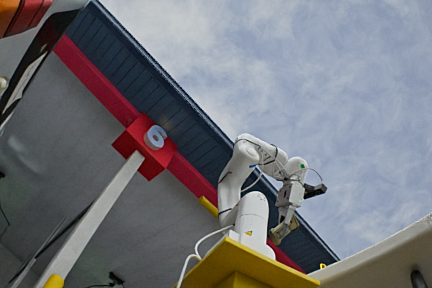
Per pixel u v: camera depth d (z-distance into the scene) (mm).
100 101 3532
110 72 3414
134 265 5647
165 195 4418
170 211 4577
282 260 4406
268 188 3828
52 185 4904
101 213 2388
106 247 5523
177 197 4391
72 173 4611
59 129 4185
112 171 4387
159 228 4846
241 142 907
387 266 470
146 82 3401
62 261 1838
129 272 5851
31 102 4034
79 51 3302
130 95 3526
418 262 454
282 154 963
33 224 5826
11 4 575
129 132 3166
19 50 869
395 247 451
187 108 3457
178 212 4553
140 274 5793
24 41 846
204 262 483
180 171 3845
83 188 4740
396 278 485
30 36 864
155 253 5257
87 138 4158
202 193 3967
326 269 541
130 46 3183
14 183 5205
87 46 3285
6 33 665
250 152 860
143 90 3460
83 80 3422
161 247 5118
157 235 4956
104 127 3994
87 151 4287
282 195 966
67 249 1931
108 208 2480
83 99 3825
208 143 3668
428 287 491
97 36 3199
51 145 4395
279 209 961
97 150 4235
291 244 4329
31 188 5126
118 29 3105
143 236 5055
